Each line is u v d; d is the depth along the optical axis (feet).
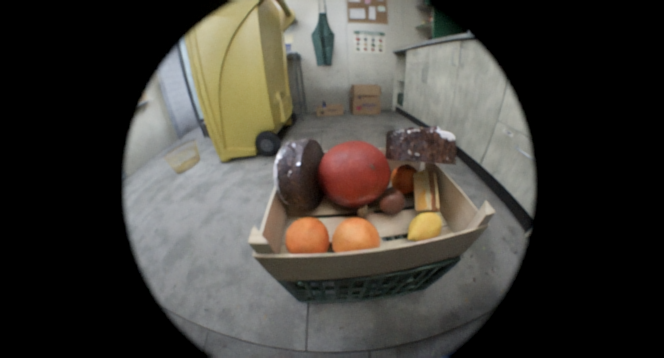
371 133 4.635
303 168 0.990
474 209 0.752
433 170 1.199
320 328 1.124
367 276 0.872
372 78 6.318
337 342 1.013
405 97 5.400
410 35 4.848
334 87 6.643
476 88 2.080
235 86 2.801
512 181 1.632
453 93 2.810
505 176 1.780
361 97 6.089
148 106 5.257
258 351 0.917
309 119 6.365
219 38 2.035
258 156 3.940
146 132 5.459
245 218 2.262
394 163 1.504
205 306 1.187
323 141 4.325
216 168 3.682
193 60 2.178
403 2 3.865
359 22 4.674
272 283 1.489
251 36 2.179
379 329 1.067
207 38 1.968
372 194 0.997
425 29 4.361
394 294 1.253
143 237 1.840
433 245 0.671
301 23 4.743
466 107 2.513
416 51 3.795
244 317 1.168
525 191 1.372
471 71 2.053
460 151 3.193
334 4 4.205
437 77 3.230
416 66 4.081
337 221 1.169
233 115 3.212
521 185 1.449
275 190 1.021
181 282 1.354
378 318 1.151
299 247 0.777
